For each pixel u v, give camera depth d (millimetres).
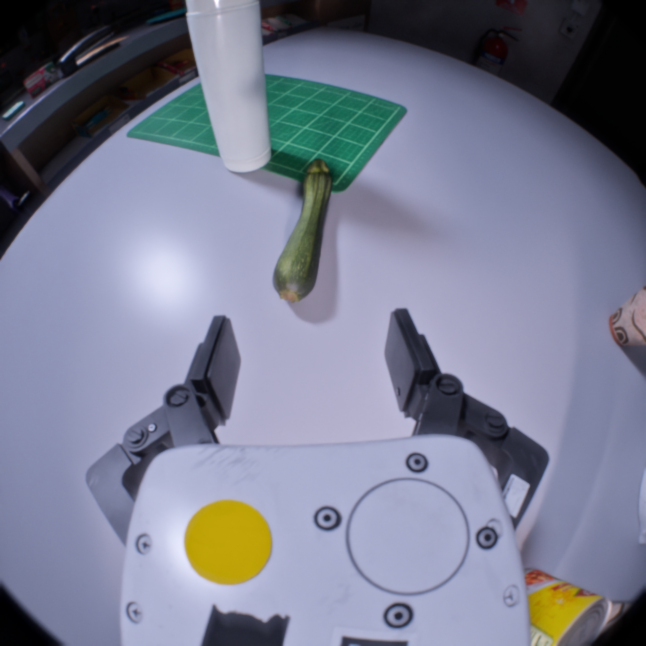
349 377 238
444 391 91
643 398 232
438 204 322
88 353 230
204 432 78
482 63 964
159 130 371
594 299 287
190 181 320
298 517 52
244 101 231
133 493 70
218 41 162
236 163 307
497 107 482
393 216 308
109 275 264
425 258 288
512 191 350
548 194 362
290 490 58
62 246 279
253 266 274
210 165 333
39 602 97
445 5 827
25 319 236
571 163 428
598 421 223
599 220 359
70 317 243
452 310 267
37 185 322
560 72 815
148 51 442
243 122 254
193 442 75
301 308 260
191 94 425
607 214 373
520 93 572
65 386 214
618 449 208
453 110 438
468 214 320
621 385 240
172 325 247
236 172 327
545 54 782
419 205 318
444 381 94
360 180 329
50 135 356
